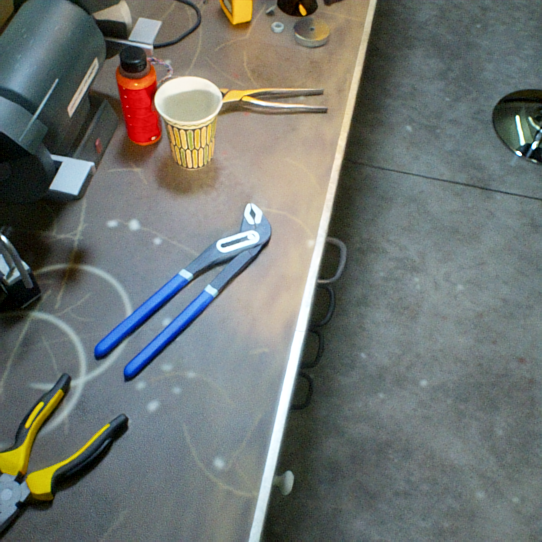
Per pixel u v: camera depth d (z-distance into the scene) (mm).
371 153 2241
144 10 1153
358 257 2006
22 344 798
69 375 764
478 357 1845
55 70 802
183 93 922
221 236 901
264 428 758
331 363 1809
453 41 2589
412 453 1686
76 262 865
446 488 1643
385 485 1638
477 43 2591
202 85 913
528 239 2080
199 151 927
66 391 769
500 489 1649
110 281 852
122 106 925
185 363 796
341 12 1181
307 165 980
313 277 872
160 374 787
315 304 1908
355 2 1199
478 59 2539
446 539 1577
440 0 2728
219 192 942
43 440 736
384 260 2005
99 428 747
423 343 1859
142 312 817
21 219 897
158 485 717
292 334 826
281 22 1156
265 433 755
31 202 914
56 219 901
